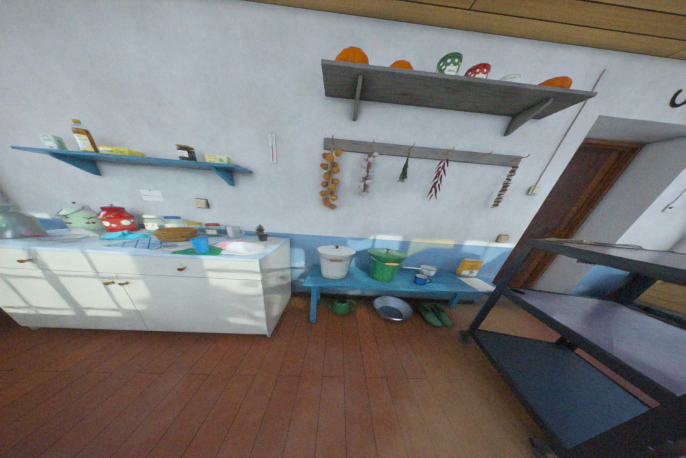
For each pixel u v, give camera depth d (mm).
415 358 1027
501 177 1169
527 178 1176
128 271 831
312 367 923
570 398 720
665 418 396
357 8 790
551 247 721
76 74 893
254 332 1051
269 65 893
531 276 1957
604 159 1431
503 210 1276
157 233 962
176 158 1078
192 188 1161
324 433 662
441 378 915
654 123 1062
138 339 1015
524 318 1520
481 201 1242
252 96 948
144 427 641
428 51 881
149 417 670
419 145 1073
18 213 851
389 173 1143
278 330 1167
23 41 836
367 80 809
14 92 920
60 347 930
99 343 971
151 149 1053
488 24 816
